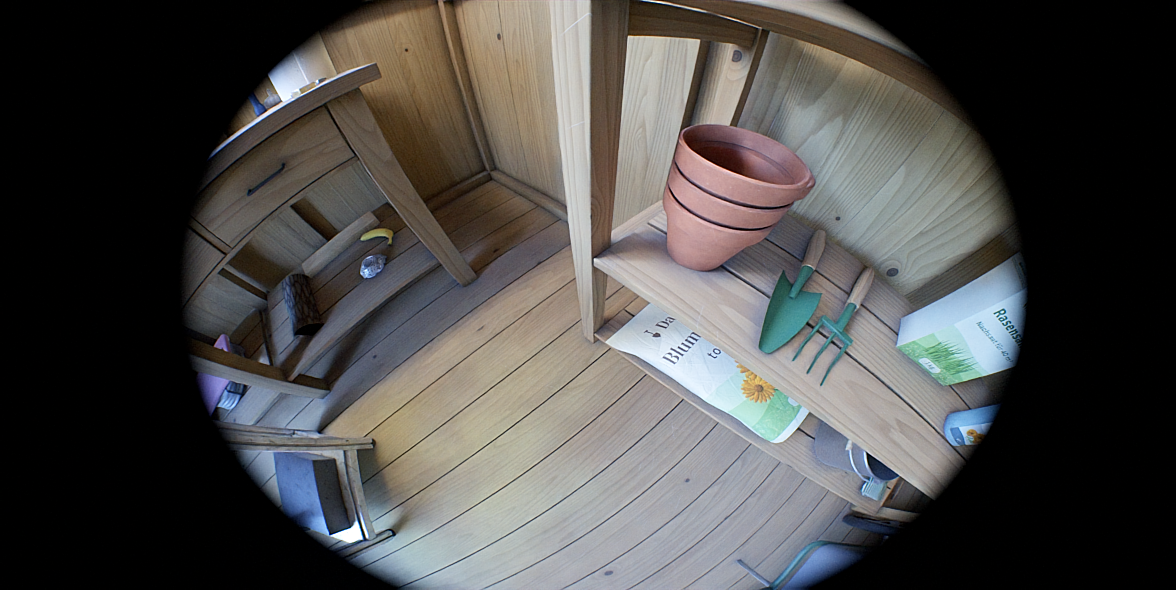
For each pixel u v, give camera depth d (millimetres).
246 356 551
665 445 721
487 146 1161
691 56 338
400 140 852
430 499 573
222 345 456
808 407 297
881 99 217
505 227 1163
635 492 636
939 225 275
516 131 934
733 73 299
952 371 248
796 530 502
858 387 296
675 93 429
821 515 520
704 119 477
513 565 460
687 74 377
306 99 214
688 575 441
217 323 536
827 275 403
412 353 849
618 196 882
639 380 892
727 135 279
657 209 497
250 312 652
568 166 267
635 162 713
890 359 316
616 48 145
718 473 662
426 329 901
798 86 297
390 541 438
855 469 377
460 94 867
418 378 802
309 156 317
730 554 481
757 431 572
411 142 897
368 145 400
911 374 297
